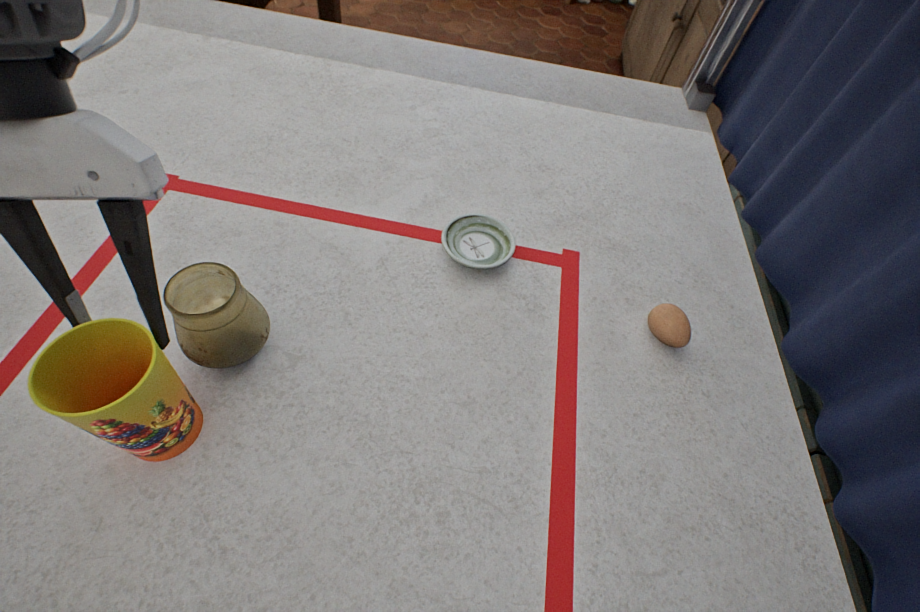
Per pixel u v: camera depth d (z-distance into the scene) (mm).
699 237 668
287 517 400
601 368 522
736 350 557
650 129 822
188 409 402
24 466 401
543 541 410
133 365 397
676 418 495
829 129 565
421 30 2611
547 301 569
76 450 413
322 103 760
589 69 2557
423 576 385
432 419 465
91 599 352
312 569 379
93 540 375
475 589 383
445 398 480
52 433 419
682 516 436
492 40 2639
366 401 469
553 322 552
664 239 658
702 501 446
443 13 2765
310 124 724
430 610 372
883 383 449
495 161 720
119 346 375
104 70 748
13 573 357
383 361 497
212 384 462
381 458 437
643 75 2050
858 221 513
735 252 658
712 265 638
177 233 569
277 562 379
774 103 711
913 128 453
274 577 373
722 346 558
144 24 844
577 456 459
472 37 2627
